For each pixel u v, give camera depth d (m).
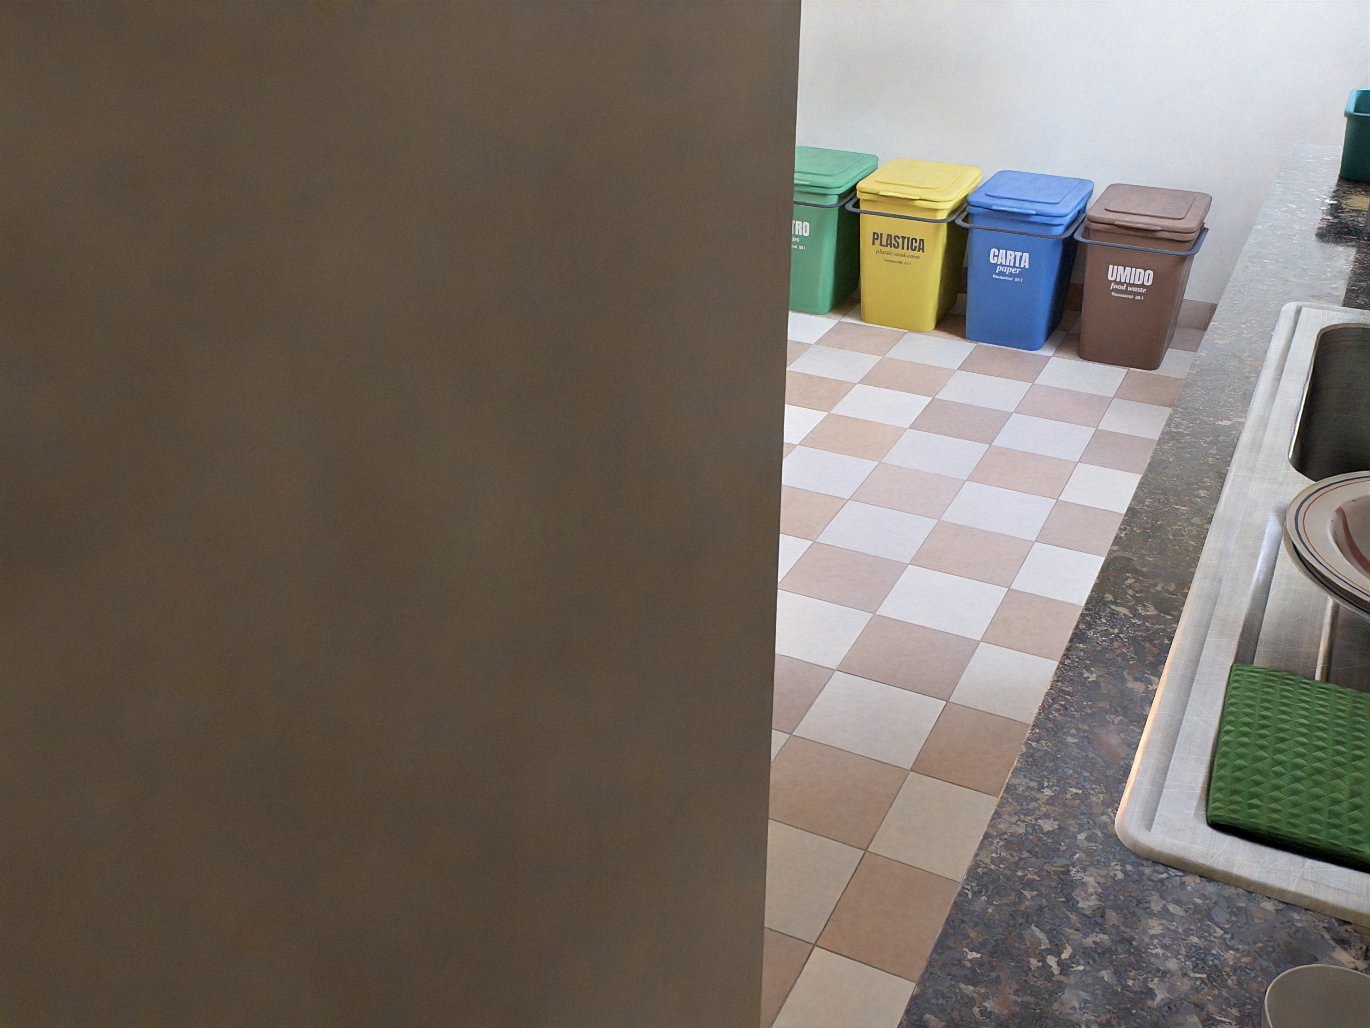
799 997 1.725
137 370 0.228
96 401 0.221
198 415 0.242
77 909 0.242
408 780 0.332
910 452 3.097
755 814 0.596
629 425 0.399
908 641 2.427
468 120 0.296
